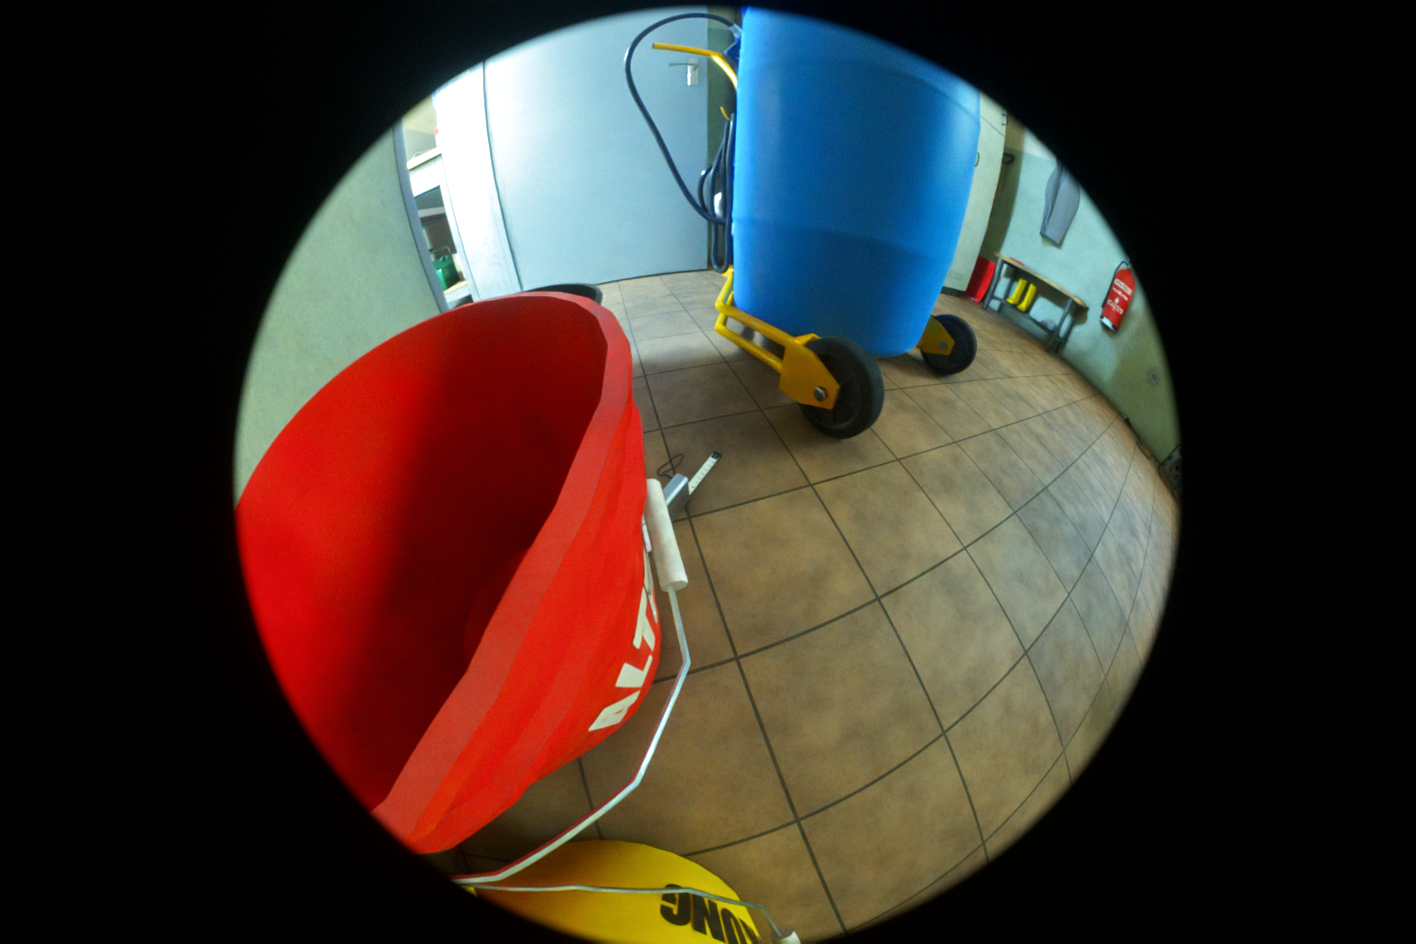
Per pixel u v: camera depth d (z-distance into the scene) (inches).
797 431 21.74
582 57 15.82
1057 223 28.81
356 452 6.84
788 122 11.18
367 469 7.39
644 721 10.46
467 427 9.90
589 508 2.30
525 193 31.79
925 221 13.09
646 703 10.97
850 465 19.64
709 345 30.46
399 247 10.90
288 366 4.55
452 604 11.69
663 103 26.68
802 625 13.17
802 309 20.79
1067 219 25.85
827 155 11.76
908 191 11.74
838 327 20.62
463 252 38.41
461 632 11.82
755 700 11.08
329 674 3.67
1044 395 29.75
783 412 23.15
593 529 2.41
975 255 51.35
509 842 5.83
